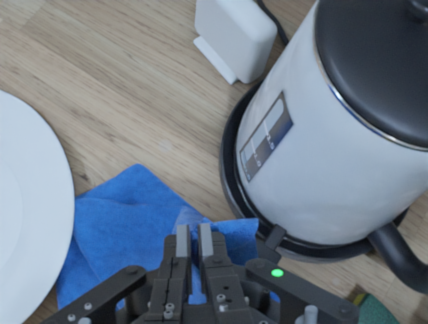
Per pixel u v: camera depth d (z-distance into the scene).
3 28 0.465
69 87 0.451
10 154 0.411
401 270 0.352
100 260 0.384
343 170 0.272
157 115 0.449
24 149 0.408
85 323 0.178
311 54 0.247
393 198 0.291
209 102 0.458
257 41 0.387
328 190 0.299
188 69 0.466
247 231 0.272
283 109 0.289
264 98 0.329
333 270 0.420
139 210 0.405
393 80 0.226
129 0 0.485
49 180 0.400
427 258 0.430
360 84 0.226
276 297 0.404
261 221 0.413
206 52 0.468
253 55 0.407
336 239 0.374
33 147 0.407
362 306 0.382
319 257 0.399
